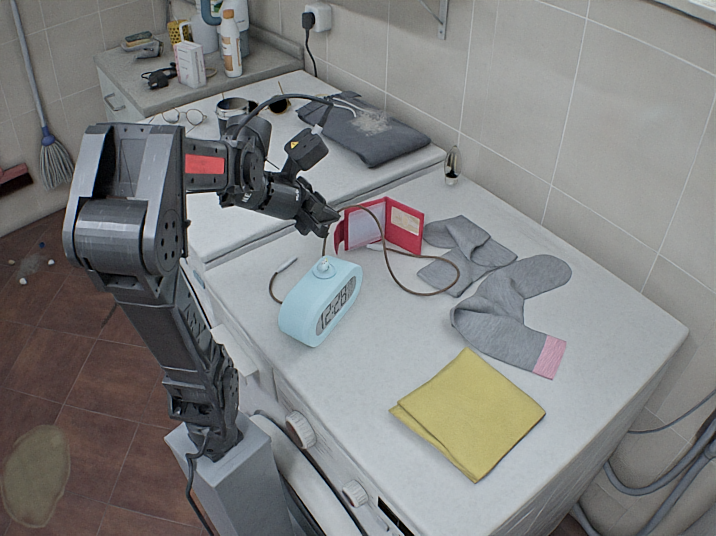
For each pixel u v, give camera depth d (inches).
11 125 80.97
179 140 16.23
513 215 40.58
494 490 24.44
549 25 35.13
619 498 48.27
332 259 32.14
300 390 28.68
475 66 42.39
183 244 17.42
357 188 43.10
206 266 37.57
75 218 15.47
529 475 24.99
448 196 42.13
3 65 74.41
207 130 49.88
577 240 41.48
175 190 16.37
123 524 52.99
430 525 23.12
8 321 74.36
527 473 25.08
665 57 29.23
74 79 84.86
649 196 34.54
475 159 47.04
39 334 72.95
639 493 43.15
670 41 28.44
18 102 79.75
